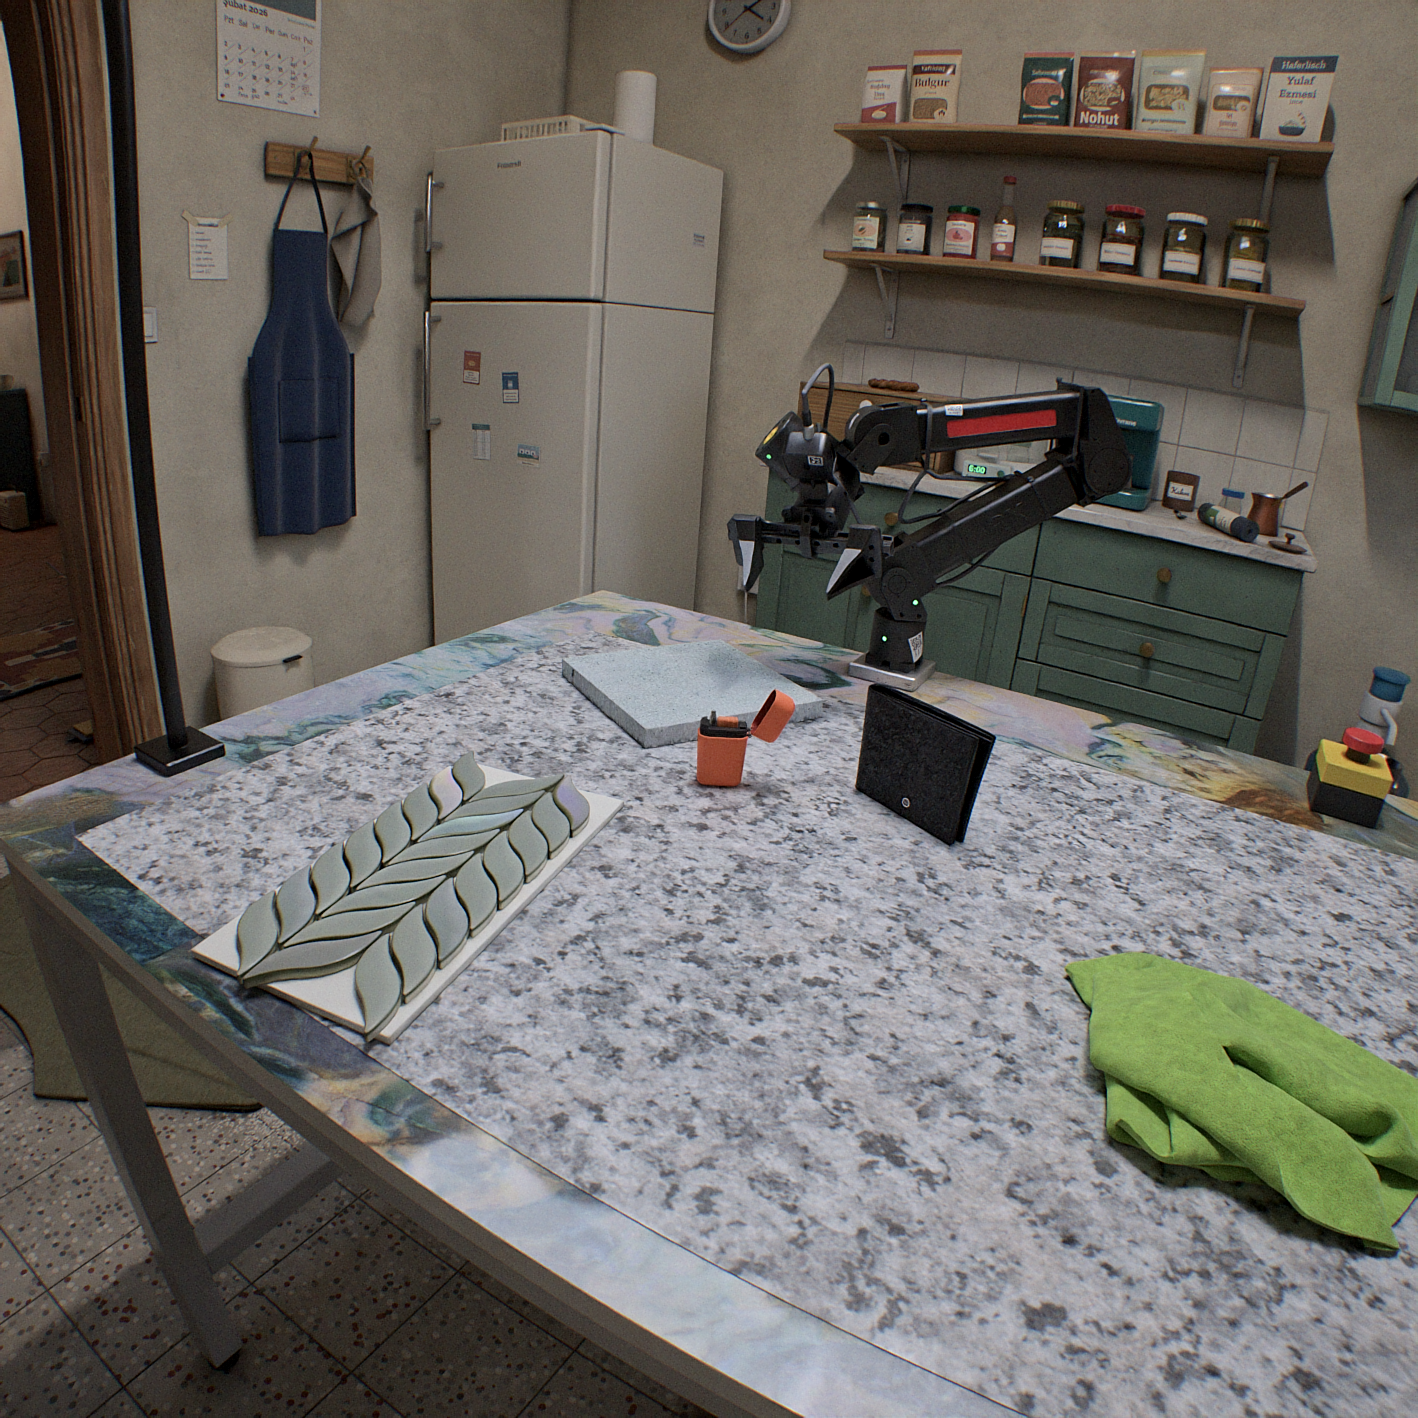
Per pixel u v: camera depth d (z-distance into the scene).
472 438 2.575
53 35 1.508
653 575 2.825
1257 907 0.637
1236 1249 0.362
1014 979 0.555
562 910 0.600
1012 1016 0.522
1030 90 1.948
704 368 2.754
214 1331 0.917
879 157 2.331
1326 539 2.036
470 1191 0.390
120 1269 1.048
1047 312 2.243
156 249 1.839
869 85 2.142
